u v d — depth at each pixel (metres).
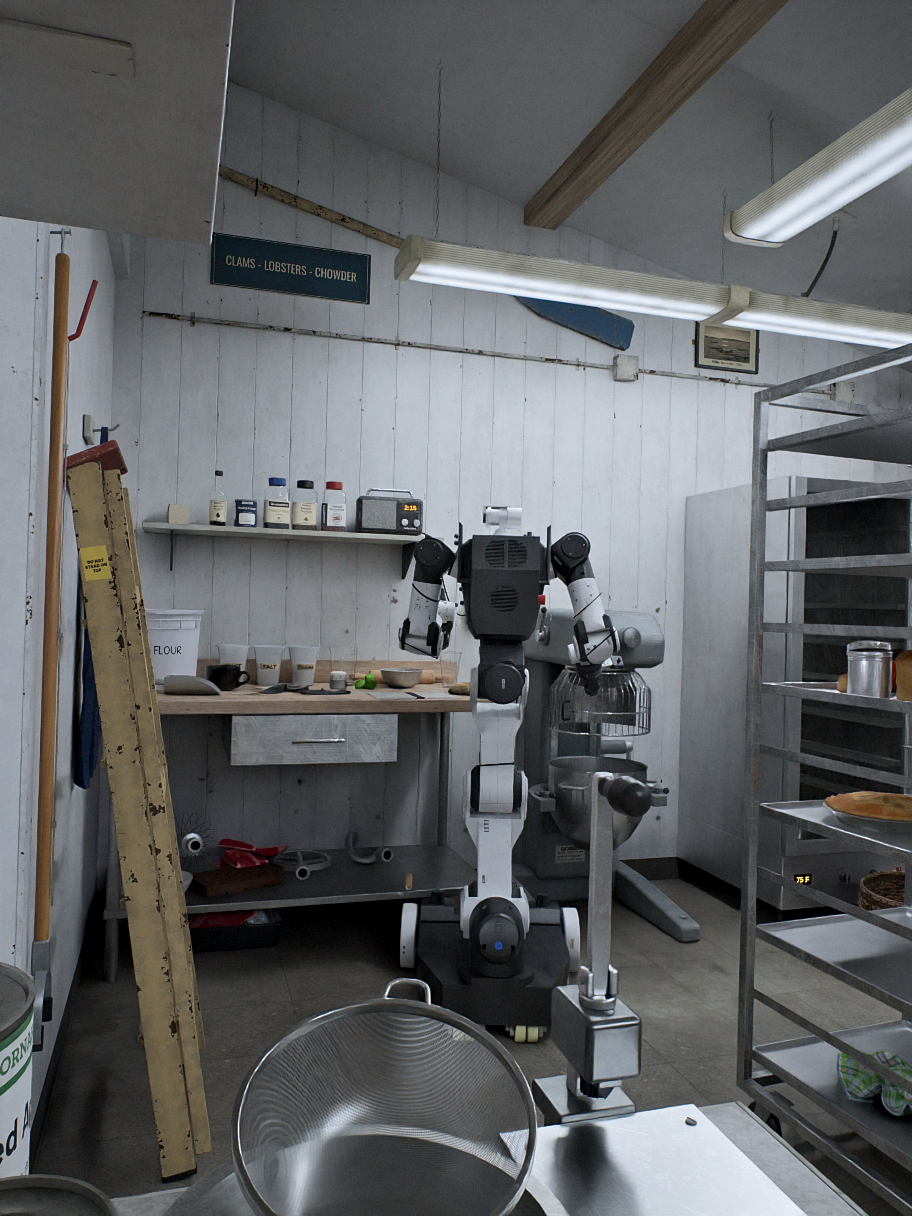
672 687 4.063
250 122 3.512
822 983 2.948
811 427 4.280
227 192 3.487
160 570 3.417
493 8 2.759
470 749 3.782
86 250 2.387
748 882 2.038
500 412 3.819
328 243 3.603
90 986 2.770
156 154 0.481
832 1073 1.978
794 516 3.361
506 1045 2.470
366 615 3.651
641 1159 0.662
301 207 3.534
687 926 3.273
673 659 4.064
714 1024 2.631
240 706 2.860
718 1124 0.718
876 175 2.498
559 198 3.592
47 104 0.435
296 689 3.156
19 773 1.590
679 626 4.073
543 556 2.728
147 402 3.403
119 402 3.374
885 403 4.406
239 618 3.504
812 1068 1.998
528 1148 0.520
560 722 3.564
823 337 3.571
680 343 4.072
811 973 3.029
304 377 3.576
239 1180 0.493
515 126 3.310
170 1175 1.848
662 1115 0.721
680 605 4.074
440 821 3.664
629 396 3.997
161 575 3.419
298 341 3.568
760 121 2.951
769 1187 0.634
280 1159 0.570
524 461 3.851
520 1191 0.497
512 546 2.615
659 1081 2.302
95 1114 2.085
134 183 0.515
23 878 1.593
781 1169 0.662
